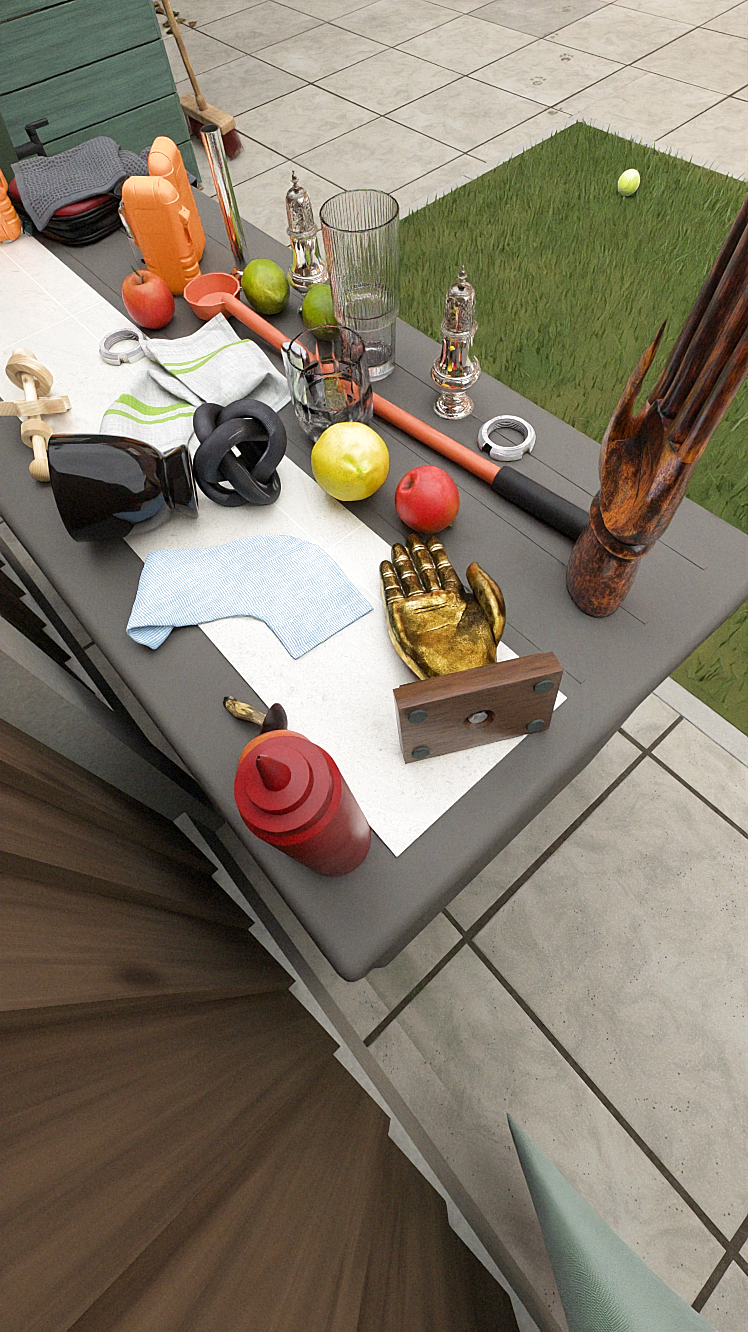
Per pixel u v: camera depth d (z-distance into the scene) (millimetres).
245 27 2821
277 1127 414
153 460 530
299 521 583
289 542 567
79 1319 183
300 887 421
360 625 521
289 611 528
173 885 583
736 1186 770
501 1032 859
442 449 603
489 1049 851
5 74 1628
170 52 2726
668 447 358
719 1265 738
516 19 2674
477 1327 493
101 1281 182
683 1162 783
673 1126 800
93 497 509
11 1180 186
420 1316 394
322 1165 423
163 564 543
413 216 1952
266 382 678
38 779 442
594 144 2078
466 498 589
